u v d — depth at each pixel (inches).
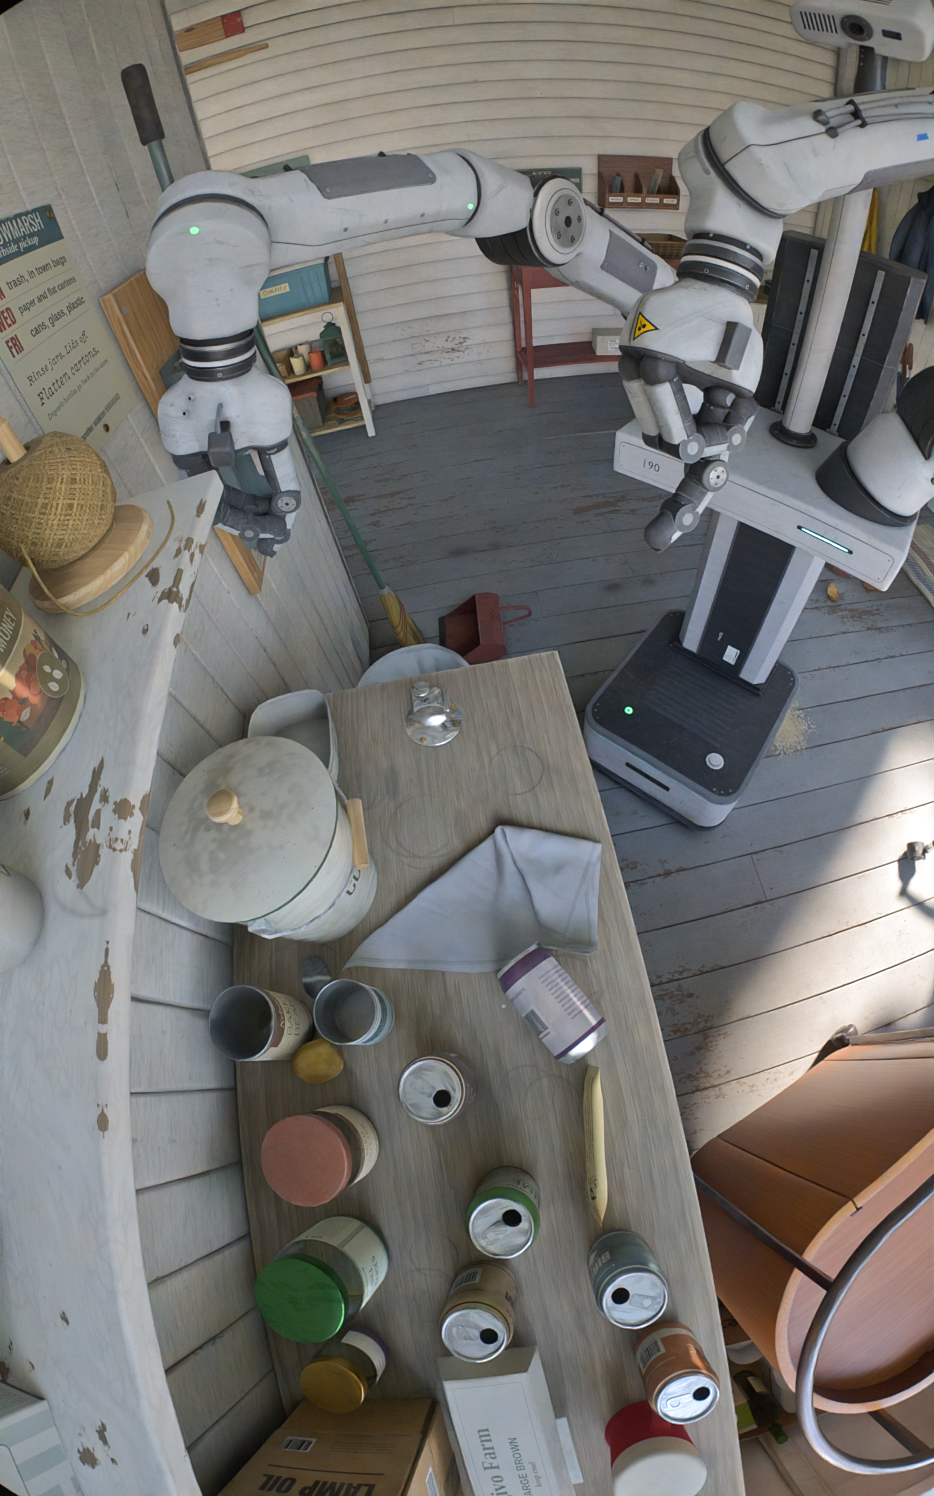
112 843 8.64
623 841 60.70
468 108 64.48
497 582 83.27
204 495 14.21
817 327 24.34
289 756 20.12
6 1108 6.19
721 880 57.24
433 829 26.97
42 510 10.10
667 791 56.06
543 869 25.05
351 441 111.90
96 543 12.47
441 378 117.45
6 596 8.32
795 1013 49.07
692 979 52.28
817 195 8.74
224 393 13.49
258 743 20.66
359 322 101.92
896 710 65.83
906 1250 17.69
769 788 62.16
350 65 53.18
